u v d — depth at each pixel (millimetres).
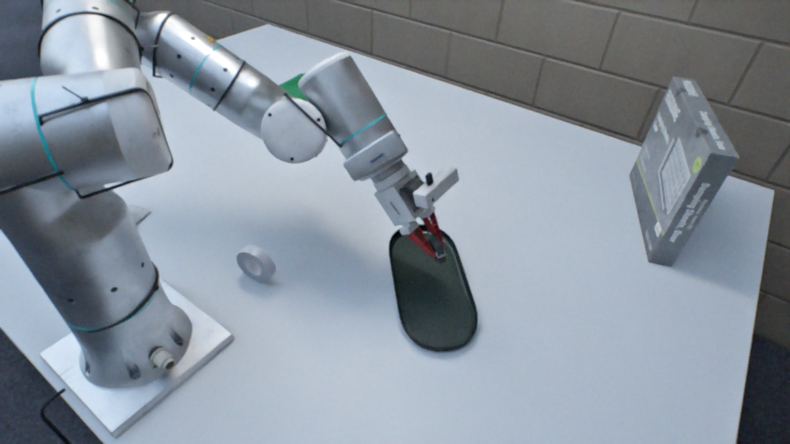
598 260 933
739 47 1368
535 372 735
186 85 787
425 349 759
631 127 1666
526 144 1266
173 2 2901
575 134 1319
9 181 451
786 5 1262
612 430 668
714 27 1379
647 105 1597
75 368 690
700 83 1473
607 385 723
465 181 1122
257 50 1693
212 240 931
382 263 902
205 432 642
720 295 875
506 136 1294
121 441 629
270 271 821
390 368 730
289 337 765
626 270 915
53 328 760
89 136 458
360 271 884
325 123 740
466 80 1963
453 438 650
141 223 961
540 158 1215
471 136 1286
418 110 1390
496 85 1893
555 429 666
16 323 764
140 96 475
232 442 634
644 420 682
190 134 1234
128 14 627
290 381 706
